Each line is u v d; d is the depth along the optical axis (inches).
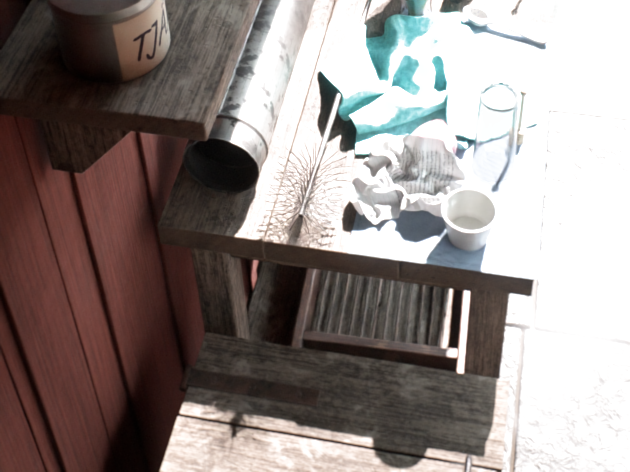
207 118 42.52
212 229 66.33
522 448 88.62
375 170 68.18
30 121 50.31
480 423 63.87
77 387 59.57
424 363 82.84
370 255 64.35
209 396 65.70
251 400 65.42
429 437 63.33
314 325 87.61
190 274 79.50
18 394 52.21
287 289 90.23
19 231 50.35
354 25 79.74
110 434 65.72
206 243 66.81
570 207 106.74
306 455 62.78
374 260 64.60
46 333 54.63
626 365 93.86
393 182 67.89
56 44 45.87
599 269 101.17
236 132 65.98
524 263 63.59
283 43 72.65
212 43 45.61
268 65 70.63
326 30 79.89
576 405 91.26
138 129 43.12
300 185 65.29
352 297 89.46
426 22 78.23
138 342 69.22
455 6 80.94
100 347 62.49
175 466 62.53
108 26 42.14
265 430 64.18
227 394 65.76
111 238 62.45
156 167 68.17
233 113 66.96
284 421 64.35
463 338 82.96
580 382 92.81
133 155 64.71
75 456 59.42
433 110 71.95
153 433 73.31
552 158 111.49
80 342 59.59
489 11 80.40
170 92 43.53
